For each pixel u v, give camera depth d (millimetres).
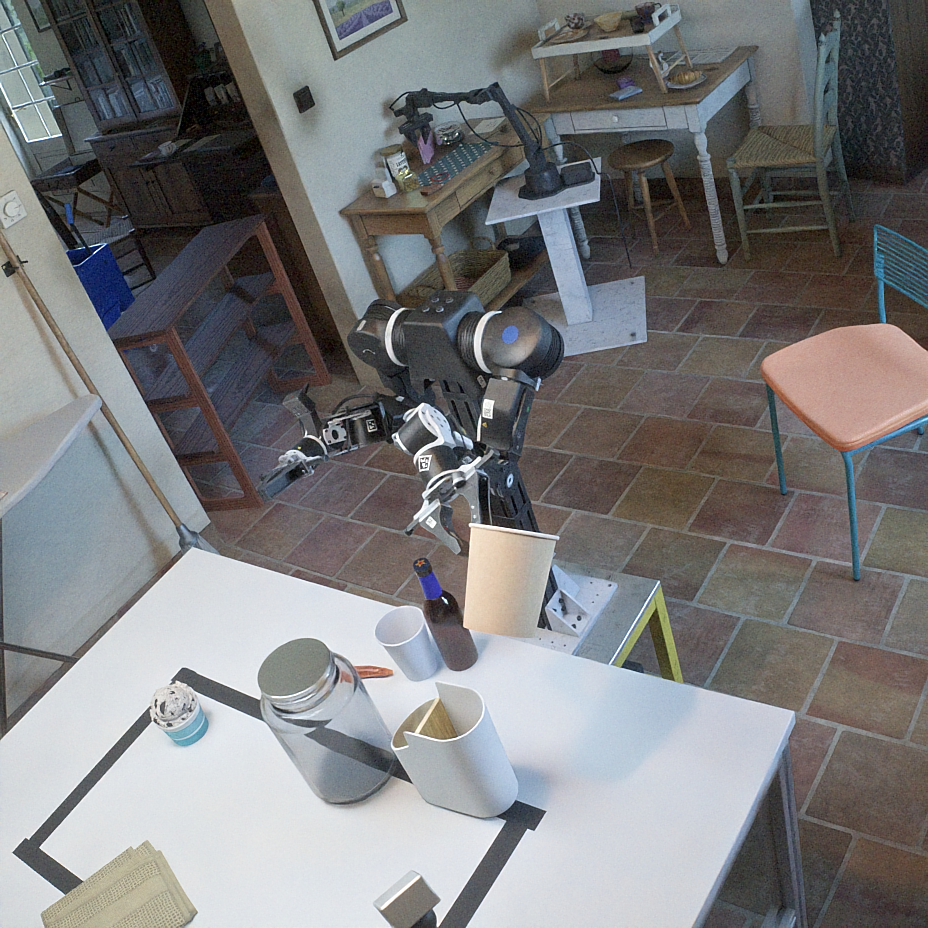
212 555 2137
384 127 3872
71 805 1636
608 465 3229
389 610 1825
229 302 3895
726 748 1365
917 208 4020
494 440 1586
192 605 2011
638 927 1183
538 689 1565
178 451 3536
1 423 2780
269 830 1482
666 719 1440
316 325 4411
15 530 2858
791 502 2827
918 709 2134
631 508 3022
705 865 1226
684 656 2489
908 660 2251
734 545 2757
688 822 1287
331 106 3634
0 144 2646
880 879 1839
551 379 3761
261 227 3850
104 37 6005
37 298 2757
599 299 4138
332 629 1827
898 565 2501
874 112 4129
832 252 3921
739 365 3467
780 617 2492
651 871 1244
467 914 1270
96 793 1645
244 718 1701
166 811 1569
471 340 1608
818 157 3640
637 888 1230
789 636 2432
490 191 4349
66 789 1672
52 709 1865
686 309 3889
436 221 3568
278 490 1699
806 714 2228
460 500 3314
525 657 1630
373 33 3730
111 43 6048
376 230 3729
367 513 3411
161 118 6197
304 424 1805
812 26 4049
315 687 1361
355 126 3747
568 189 3663
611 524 2990
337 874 1381
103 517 3105
